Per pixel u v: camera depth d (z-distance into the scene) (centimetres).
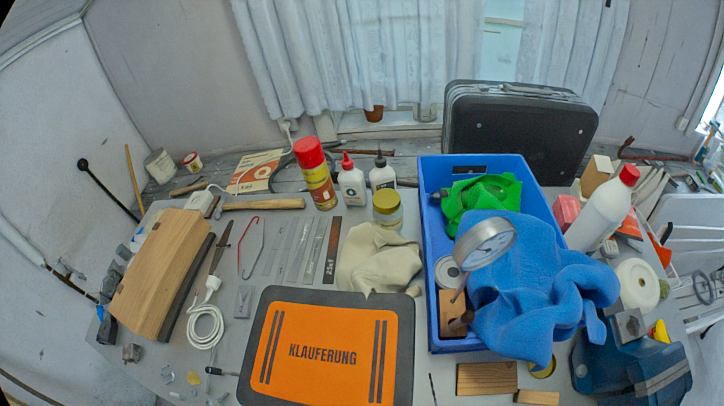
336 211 65.7
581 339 34.1
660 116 73.2
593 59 63.7
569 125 59.2
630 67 62.8
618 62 63.5
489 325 30.3
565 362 33.3
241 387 31.2
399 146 105.3
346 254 52.7
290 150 111.3
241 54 81.3
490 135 66.5
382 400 29.3
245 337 44.7
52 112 49.0
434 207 62.3
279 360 34.3
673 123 72.5
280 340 36.6
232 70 86.4
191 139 114.6
